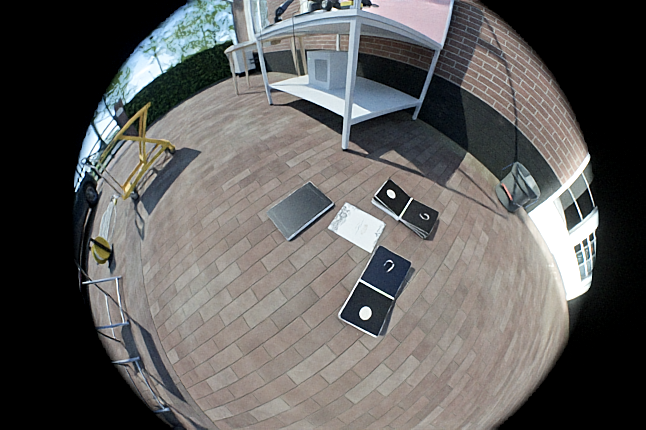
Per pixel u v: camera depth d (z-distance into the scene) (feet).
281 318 1.673
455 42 1.554
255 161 2.931
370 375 1.347
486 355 1.232
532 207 2.371
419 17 1.428
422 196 2.604
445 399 0.993
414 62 2.872
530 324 1.227
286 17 3.553
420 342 1.522
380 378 1.318
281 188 2.591
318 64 2.808
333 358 1.464
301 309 1.741
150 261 1.787
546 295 1.408
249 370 1.291
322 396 1.197
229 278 1.856
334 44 3.962
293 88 3.383
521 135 1.836
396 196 2.402
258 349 1.453
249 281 1.863
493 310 1.594
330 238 2.193
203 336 1.409
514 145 2.173
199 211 2.346
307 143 3.202
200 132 3.824
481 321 1.545
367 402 1.144
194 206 2.396
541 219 2.186
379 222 2.306
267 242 2.134
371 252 2.110
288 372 1.342
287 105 4.296
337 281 1.921
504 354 1.123
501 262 1.987
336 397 1.194
